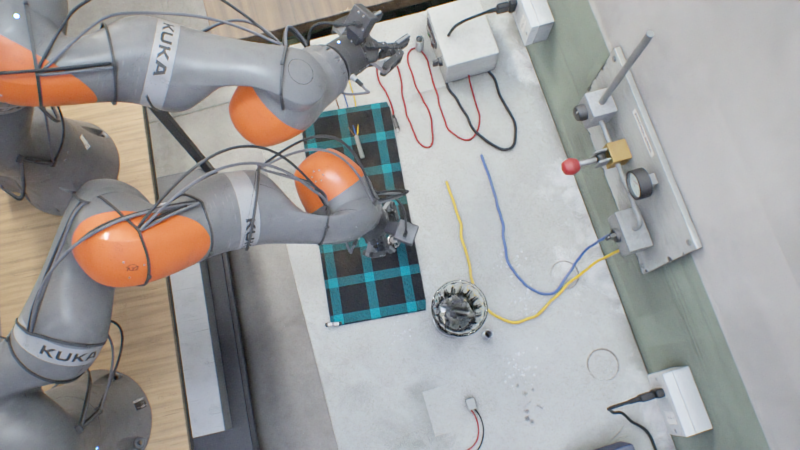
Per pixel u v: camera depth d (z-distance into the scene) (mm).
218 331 2255
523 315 1531
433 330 1521
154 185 1656
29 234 1610
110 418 1373
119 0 2728
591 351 1512
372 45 1226
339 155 1208
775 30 805
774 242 922
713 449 1288
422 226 1580
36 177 1452
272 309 2424
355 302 1531
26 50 920
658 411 1482
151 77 997
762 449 1107
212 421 2087
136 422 1455
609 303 1540
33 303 1010
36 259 1596
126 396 1460
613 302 1540
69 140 1480
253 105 1076
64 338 1051
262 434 2317
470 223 1583
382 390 1487
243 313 2419
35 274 1587
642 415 1479
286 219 1161
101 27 1030
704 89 985
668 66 1065
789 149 839
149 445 1494
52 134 1439
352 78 1196
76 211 1020
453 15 1612
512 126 1645
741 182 959
